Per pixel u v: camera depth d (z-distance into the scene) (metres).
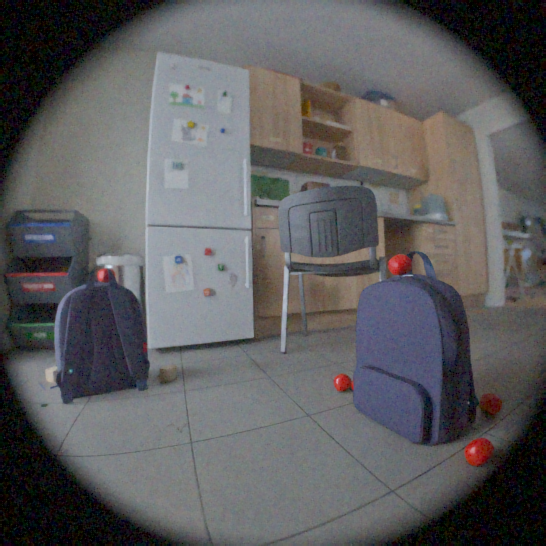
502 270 2.637
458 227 2.481
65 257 1.494
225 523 0.361
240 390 0.902
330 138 2.477
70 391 0.746
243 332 1.514
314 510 0.389
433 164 2.635
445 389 0.531
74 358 0.764
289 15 1.684
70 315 0.775
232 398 0.840
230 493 0.432
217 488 0.444
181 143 1.406
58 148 1.646
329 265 1.292
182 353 1.370
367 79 2.407
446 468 0.452
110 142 1.798
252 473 0.489
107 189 1.790
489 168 2.642
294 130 2.057
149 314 1.319
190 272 1.406
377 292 0.694
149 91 1.911
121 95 1.825
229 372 1.083
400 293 0.626
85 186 1.729
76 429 0.599
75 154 1.698
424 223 2.264
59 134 1.645
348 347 1.413
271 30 1.829
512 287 5.167
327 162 2.253
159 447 0.565
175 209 1.387
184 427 0.659
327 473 0.482
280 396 0.850
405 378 0.607
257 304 1.628
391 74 2.313
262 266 1.642
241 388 0.919
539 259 5.851
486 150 2.650
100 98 1.761
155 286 1.335
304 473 0.486
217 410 0.758
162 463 0.508
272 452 0.558
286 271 1.423
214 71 1.488
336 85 2.291
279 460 0.529
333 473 0.481
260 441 0.602
